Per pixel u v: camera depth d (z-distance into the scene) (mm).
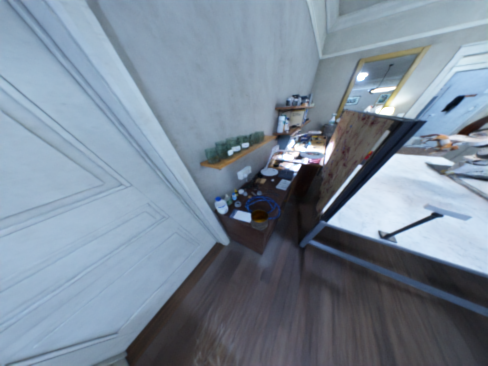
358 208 805
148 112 336
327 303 817
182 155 484
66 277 397
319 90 2430
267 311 799
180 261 859
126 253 522
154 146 382
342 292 862
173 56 355
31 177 286
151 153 419
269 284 923
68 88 286
